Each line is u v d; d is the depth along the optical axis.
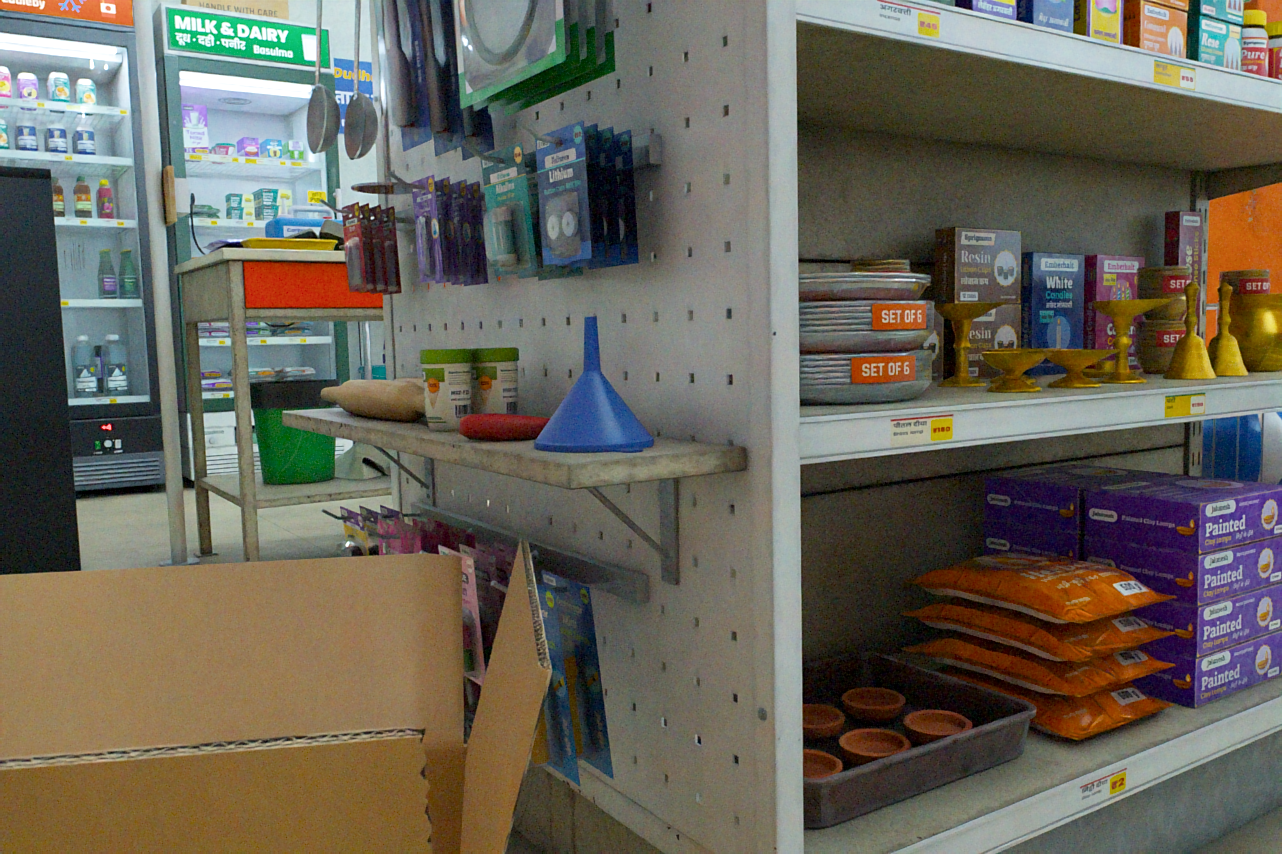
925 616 1.223
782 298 0.758
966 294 1.331
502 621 0.738
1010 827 0.942
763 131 0.744
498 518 1.169
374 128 1.258
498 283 1.126
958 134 1.336
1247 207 2.660
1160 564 1.189
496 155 0.931
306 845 0.402
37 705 0.762
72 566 2.698
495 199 0.947
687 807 0.895
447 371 0.969
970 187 1.422
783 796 0.791
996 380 1.241
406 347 1.365
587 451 0.775
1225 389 1.146
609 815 1.068
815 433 0.822
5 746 0.742
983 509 1.481
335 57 5.136
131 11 4.036
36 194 2.599
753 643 0.796
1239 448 1.783
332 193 4.520
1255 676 1.238
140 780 0.377
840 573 1.337
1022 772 1.012
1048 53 0.976
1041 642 1.095
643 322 0.897
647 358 0.896
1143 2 1.111
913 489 1.400
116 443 4.106
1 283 2.568
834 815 0.905
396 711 0.787
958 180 1.408
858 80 1.037
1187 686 1.174
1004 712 1.079
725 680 0.836
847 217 1.303
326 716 0.779
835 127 1.282
